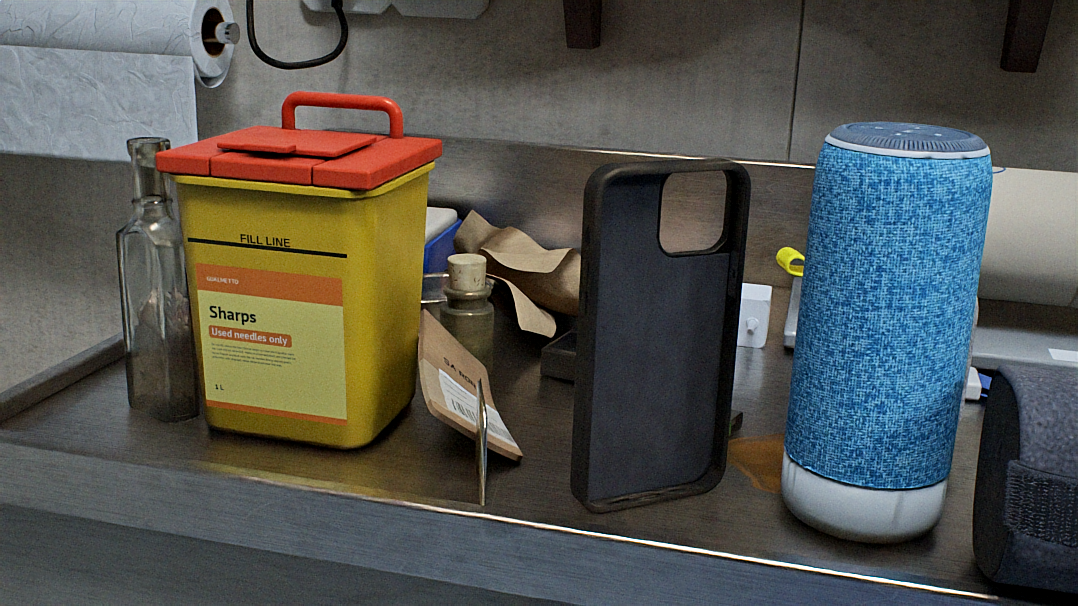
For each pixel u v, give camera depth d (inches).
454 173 38.45
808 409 20.46
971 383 27.40
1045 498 16.39
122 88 37.94
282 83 40.25
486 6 37.26
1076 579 17.42
